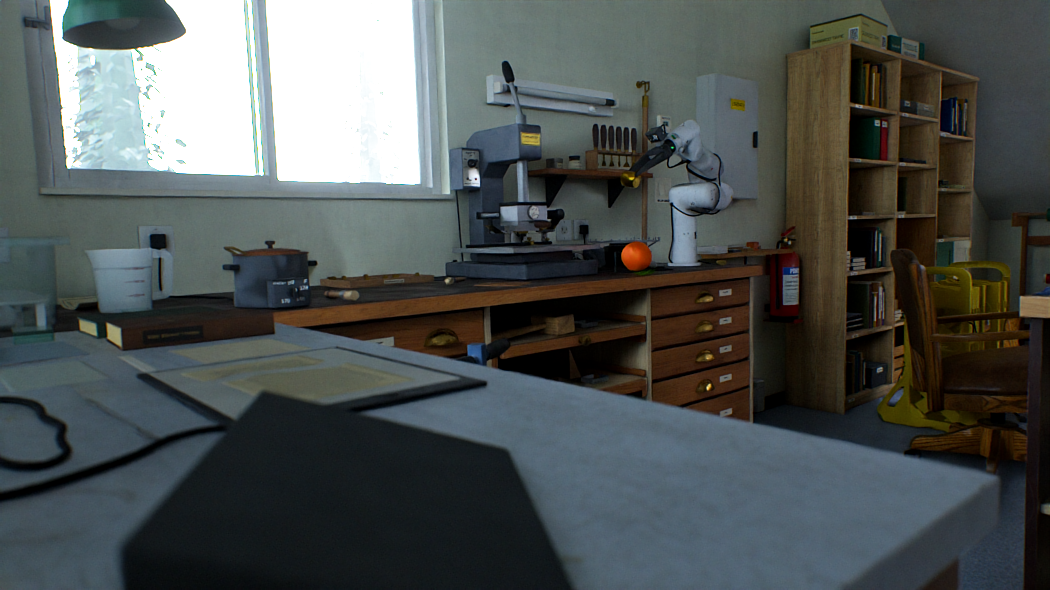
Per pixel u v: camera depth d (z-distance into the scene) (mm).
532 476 442
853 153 4059
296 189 2215
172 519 240
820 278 3855
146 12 1003
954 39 4640
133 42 1129
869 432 3495
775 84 3861
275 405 403
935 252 4508
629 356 2379
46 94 1801
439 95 2525
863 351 4305
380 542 268
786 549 336
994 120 5108
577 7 2883
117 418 609
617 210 3100
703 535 352
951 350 3417
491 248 2221
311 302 1649
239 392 683
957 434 2975
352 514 286
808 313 3922
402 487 333
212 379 748
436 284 2113
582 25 2906
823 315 3859
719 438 511
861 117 4106
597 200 3016
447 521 308
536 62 2757
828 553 331
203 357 924
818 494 402
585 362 2525
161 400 685
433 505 322
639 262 2283
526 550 302
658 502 395
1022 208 5811
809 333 3928
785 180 3981
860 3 4426
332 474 323
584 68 2926
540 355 2428
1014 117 5014
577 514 382
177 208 1952
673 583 306
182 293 1971
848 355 3972
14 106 1715
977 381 2764
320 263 2225
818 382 3912
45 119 1796
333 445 364
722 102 3370
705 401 2542
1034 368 1391
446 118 2504
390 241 2381
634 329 2247
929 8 4510
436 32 2507
